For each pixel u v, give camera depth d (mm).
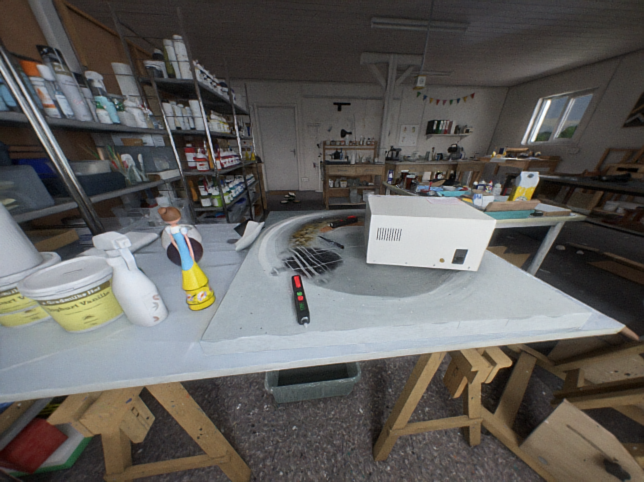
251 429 899
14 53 945
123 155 1168
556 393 884
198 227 978
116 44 1566
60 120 793
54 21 1134
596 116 3685
